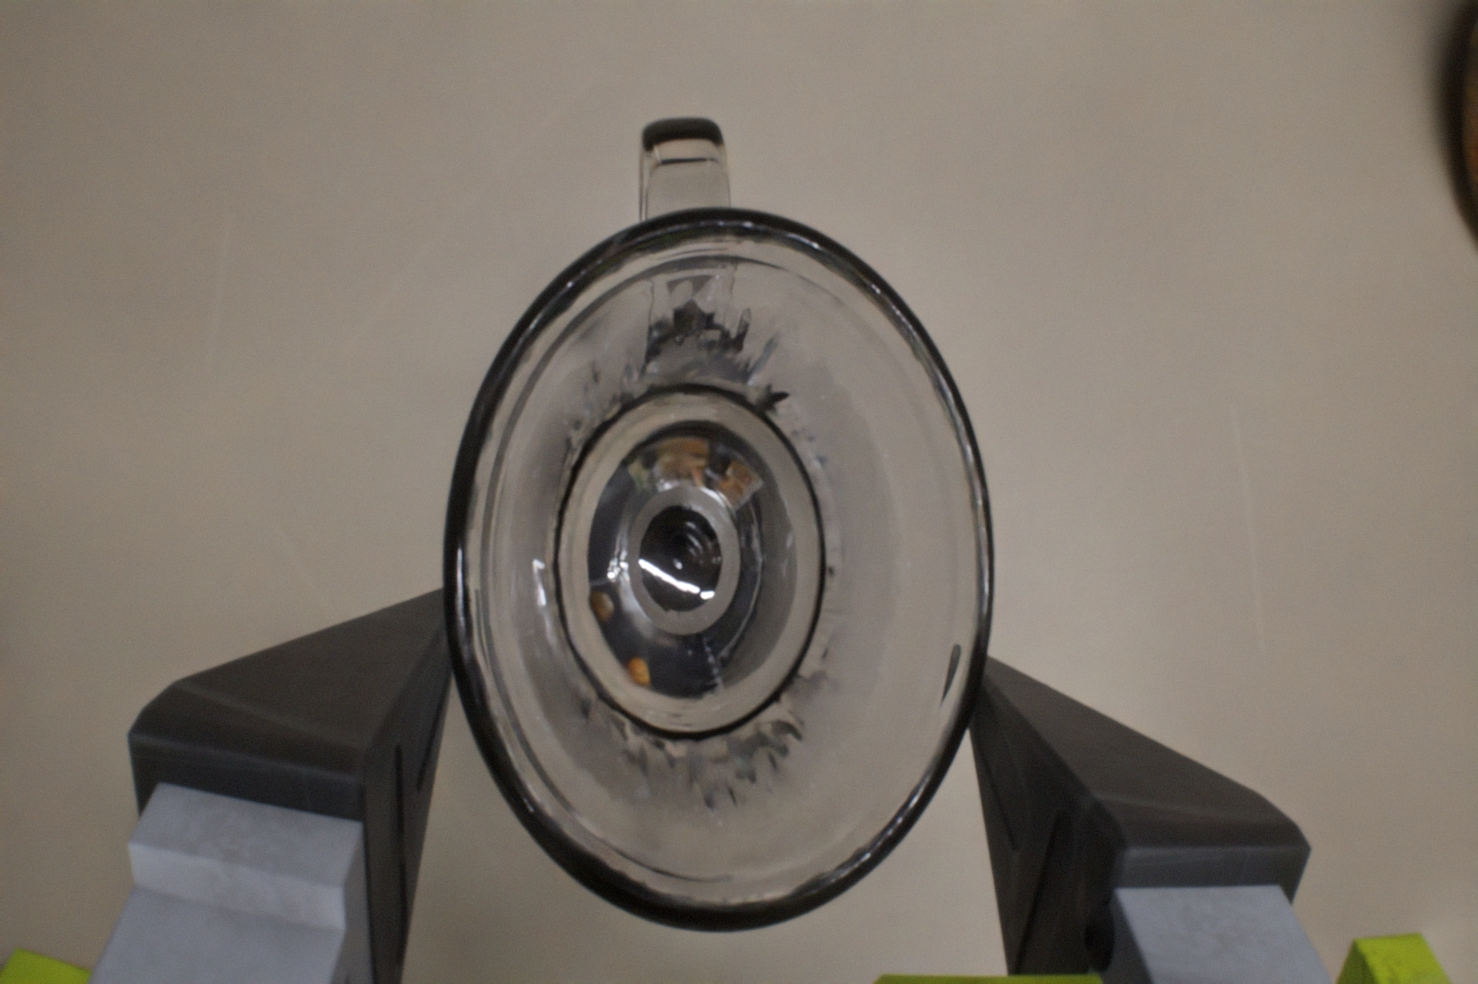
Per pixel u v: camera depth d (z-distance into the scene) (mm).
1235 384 302
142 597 267
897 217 293
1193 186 304
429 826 273
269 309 274
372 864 100
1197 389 301
